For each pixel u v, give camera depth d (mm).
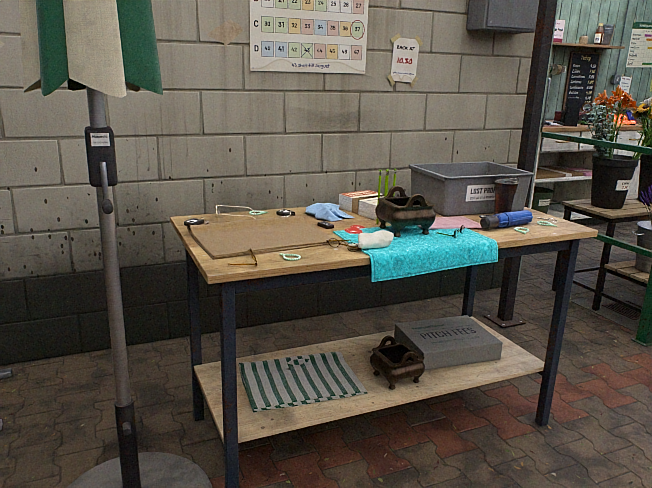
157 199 2562
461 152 3159
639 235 2976
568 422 2210
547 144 4597
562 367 2625
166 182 2556
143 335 2722
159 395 2310
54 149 2334
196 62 2457
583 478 1906
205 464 1919
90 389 2338
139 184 2511
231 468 1651
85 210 2451
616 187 3165
